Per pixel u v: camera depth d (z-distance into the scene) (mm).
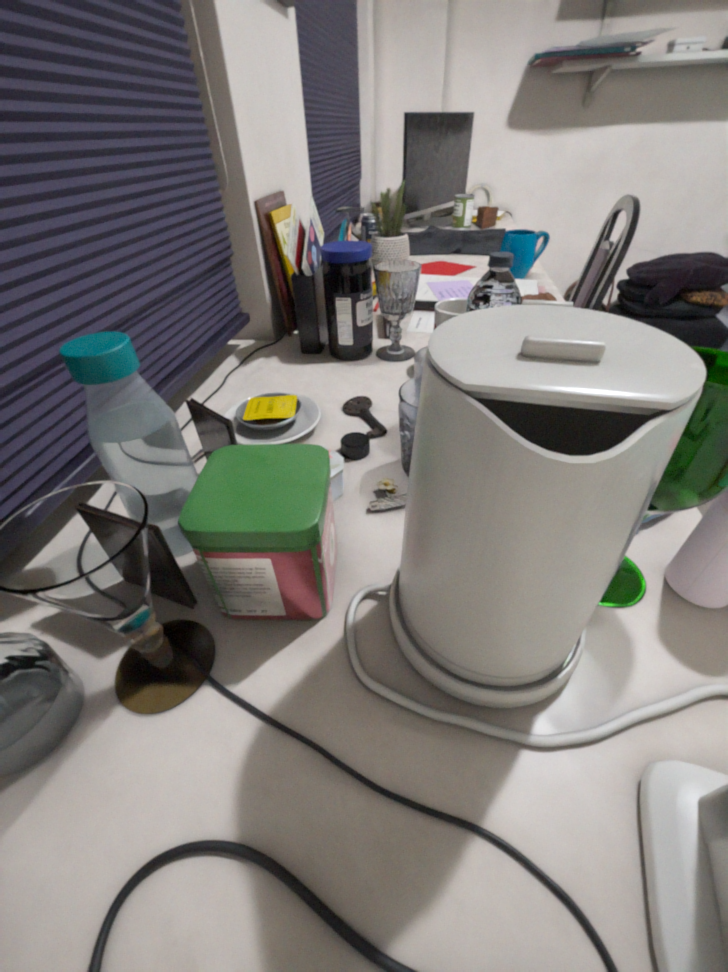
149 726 295
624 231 1241
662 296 1702
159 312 554
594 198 1861
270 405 576
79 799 263
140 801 262
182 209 569
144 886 232
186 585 351
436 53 1574
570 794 257
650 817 238
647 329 206
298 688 311
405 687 309
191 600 362
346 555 407
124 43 448
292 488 309
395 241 1155
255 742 285
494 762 271
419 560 258
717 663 315
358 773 266
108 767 276
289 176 849
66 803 262
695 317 1784
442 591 249
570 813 250
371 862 236
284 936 216
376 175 1850
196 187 599
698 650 323
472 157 1839
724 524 309
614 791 257
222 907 224
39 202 371
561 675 288
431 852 239
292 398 593
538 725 287
